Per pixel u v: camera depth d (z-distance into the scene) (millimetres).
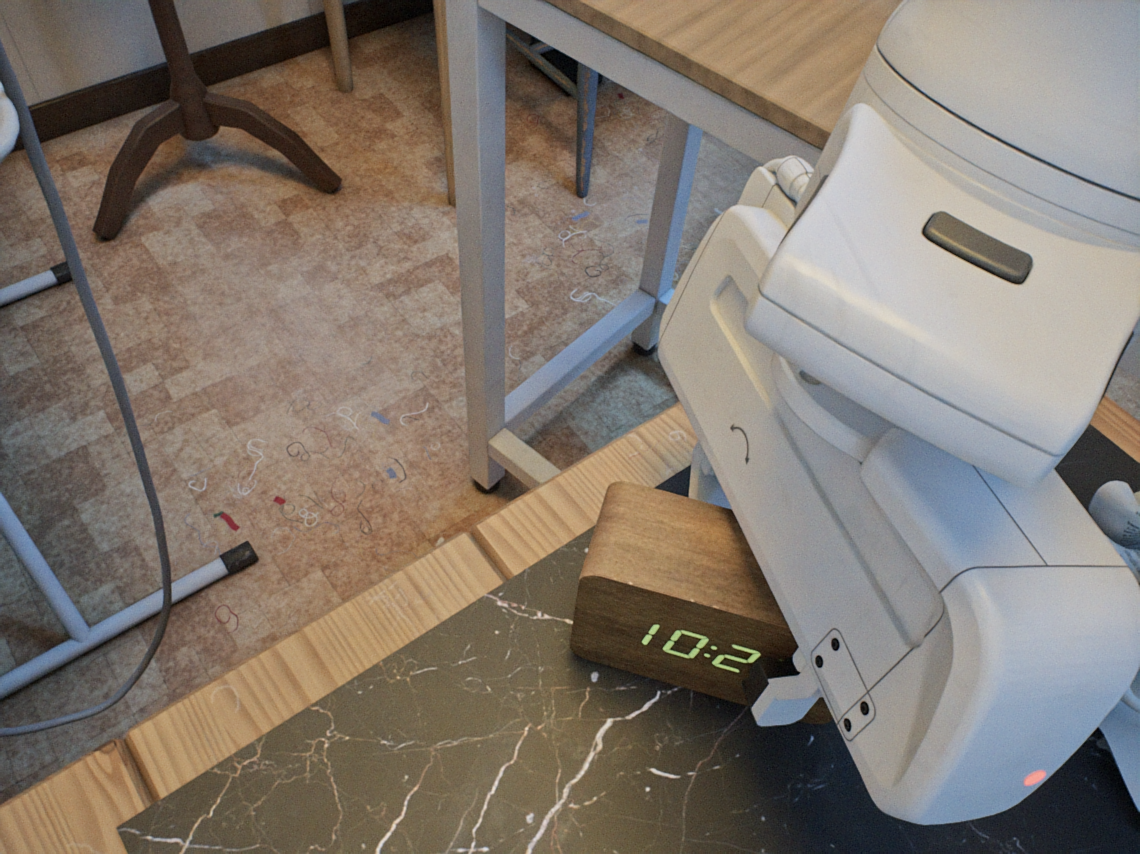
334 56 1749
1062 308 173
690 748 341
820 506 259
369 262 1542
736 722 347
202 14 1705
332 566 1212
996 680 194
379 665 352
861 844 324
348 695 345
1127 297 178
